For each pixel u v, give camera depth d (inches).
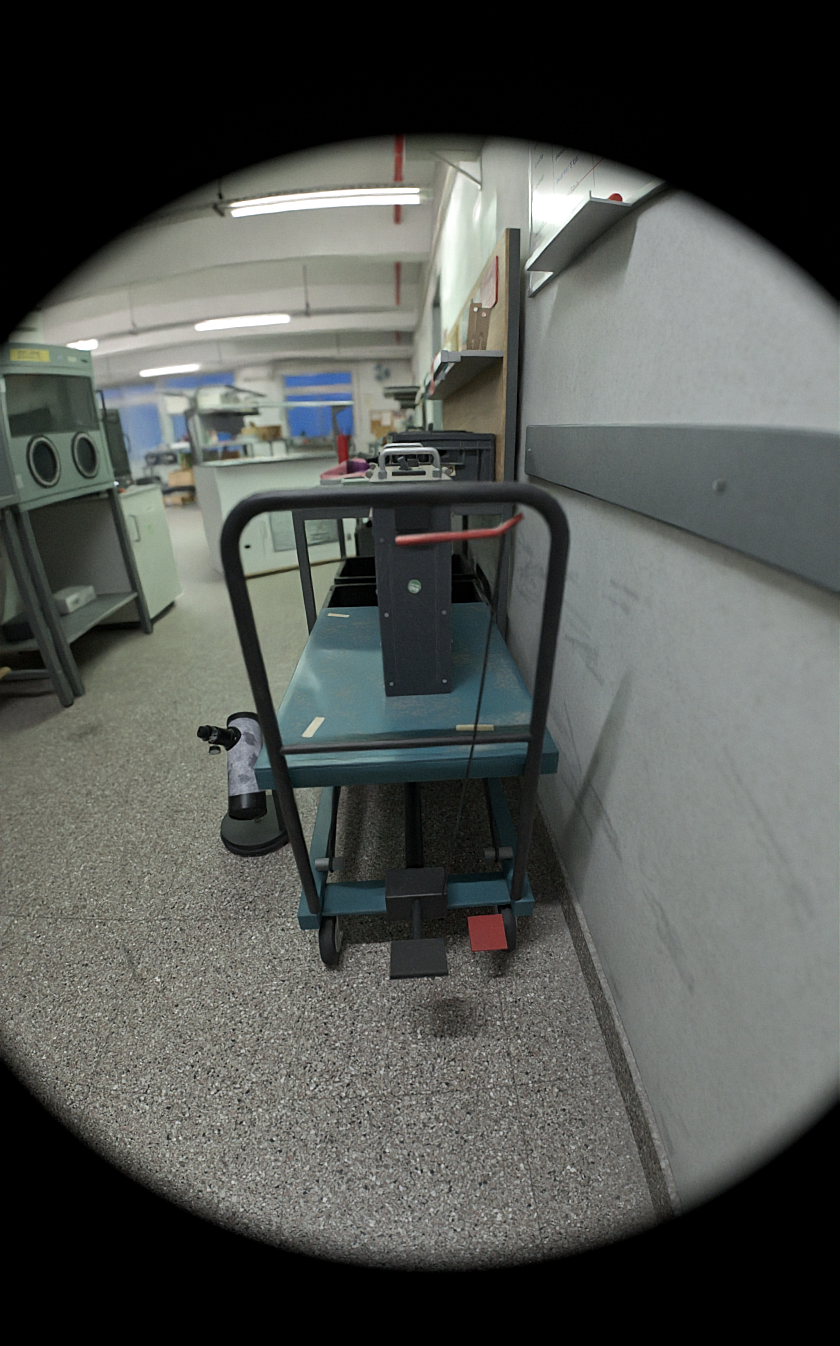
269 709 26.70
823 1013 14.69
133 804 58.37
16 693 85.10
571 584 40.31
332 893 39.89
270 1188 25.95
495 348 52.09
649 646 27.63
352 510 55.18
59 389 83.92
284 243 145.47
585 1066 32.88
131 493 101.96
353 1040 34.94
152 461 339.34
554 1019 36.11
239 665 93.51
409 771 31.26
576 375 35.53
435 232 122.19
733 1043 19.83
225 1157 27.39
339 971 39.98
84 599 96.95
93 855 50.77
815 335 13.36
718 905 21.55
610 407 30.24
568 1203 25.21
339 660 44.19
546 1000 37.50
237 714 52.19
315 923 36.99
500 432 52.74
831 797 14.99
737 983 19.88
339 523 92.83
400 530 32.06
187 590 140.16
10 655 101.67
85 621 88.34
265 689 26.04
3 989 35.93
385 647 35.98
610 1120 29.55
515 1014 36.60
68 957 39.72
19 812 56.42
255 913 44.99
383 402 410.21
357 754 31.40
